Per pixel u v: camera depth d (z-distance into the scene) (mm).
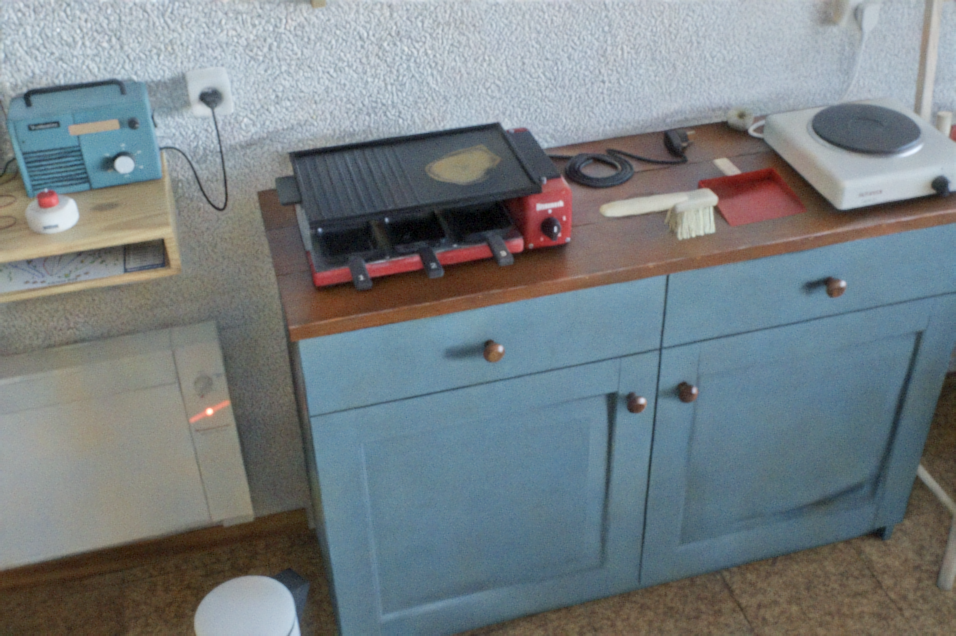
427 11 1826
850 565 2307
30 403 1951
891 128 1890
